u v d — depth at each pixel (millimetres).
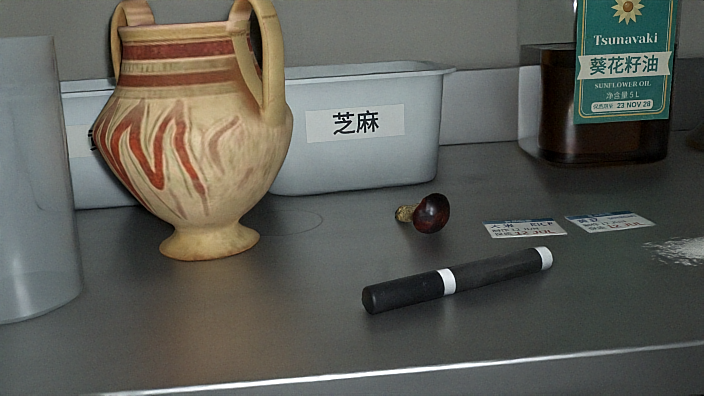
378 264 471
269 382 328
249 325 387
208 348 362
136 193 475
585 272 438
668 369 346
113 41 524
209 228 502
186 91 443
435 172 688
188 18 807
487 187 657
